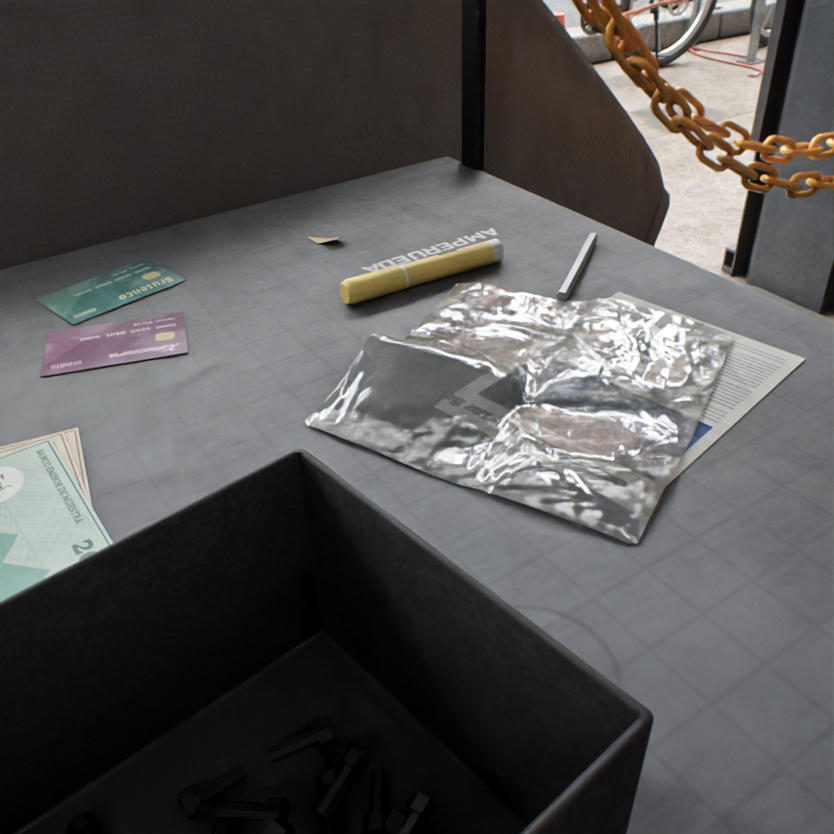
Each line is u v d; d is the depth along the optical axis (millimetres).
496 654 227
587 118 1004
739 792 266
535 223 648
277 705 294
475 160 747
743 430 423
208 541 261
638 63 788
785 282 2029
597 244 613
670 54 4010
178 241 641
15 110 664
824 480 389
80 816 252
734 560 349
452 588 230
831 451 407
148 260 610
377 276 543
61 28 664
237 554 272
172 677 276
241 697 297
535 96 952
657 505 379
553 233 632
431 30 847
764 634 317
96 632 245
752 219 2093
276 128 813
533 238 625
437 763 274
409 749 278
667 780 270
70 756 259
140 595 251
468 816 259
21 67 657
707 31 4428
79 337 519
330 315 536
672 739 282
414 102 876
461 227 646
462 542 363
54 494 394
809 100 1816
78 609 237
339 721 288
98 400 463
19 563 357
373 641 288
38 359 502
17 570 353
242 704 295
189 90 747
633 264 584
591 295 548
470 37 694
